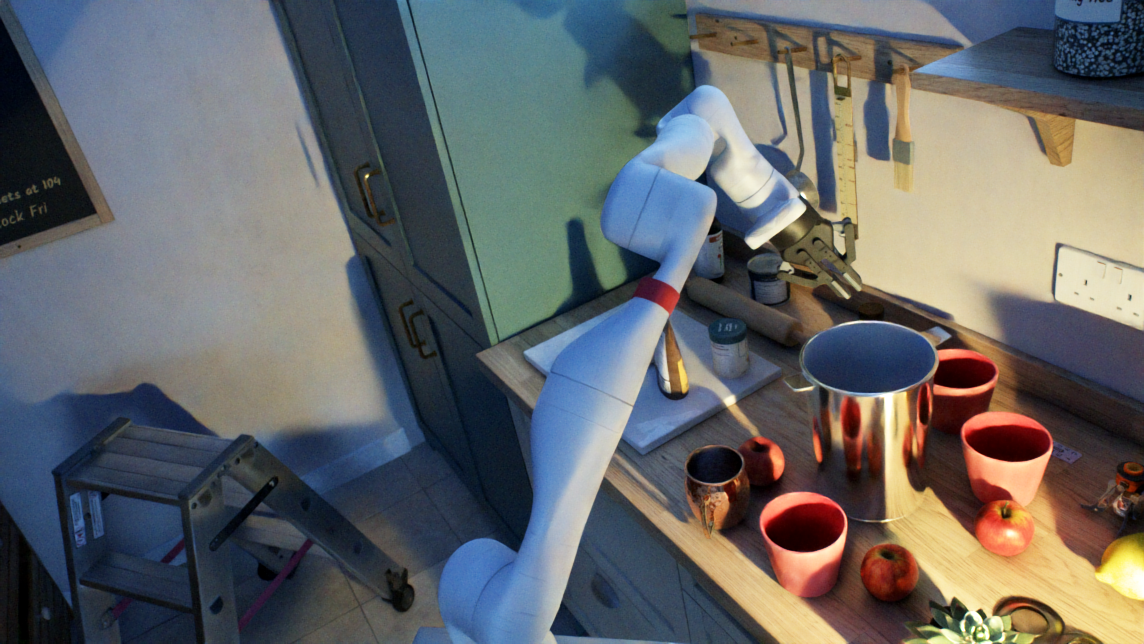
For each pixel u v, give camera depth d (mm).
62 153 2220
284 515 2038
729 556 1195
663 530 1259
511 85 1617
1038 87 957
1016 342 1368
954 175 1344
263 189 2510
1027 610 1025
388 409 2968
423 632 1213
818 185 1622
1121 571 1002
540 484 837
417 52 1509
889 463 1133
